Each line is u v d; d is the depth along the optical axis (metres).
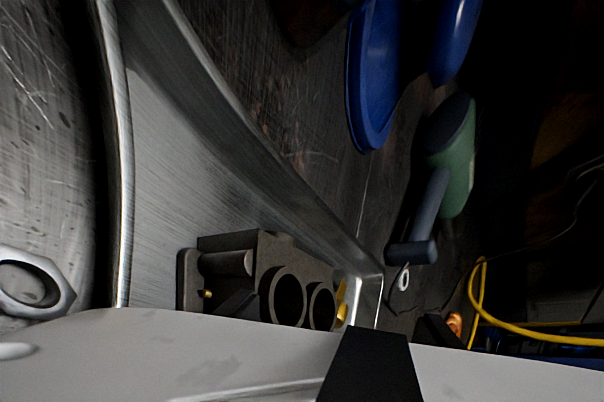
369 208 0.479
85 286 0.212
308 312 0.263
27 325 0.196
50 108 0.199
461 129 0.513
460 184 0.571
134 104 0.222
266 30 0.297
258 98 0.296
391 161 0.506
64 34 0.205
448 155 0.526
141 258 0.232
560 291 1.497
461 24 0.351
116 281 0.190
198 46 0.213
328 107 0.370
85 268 0.211
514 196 0.881
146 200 0.229
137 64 0.223
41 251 0.196
